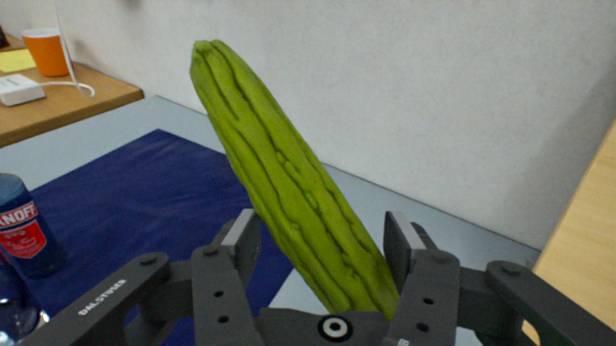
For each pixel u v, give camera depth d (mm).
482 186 418
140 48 665
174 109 659
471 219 450
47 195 423
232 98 136
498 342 88
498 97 357
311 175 126
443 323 63
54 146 518
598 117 319
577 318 70
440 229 432
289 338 68
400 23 374
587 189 269
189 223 403
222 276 80
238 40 515
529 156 370
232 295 73
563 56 310
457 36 349
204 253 99
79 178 456
